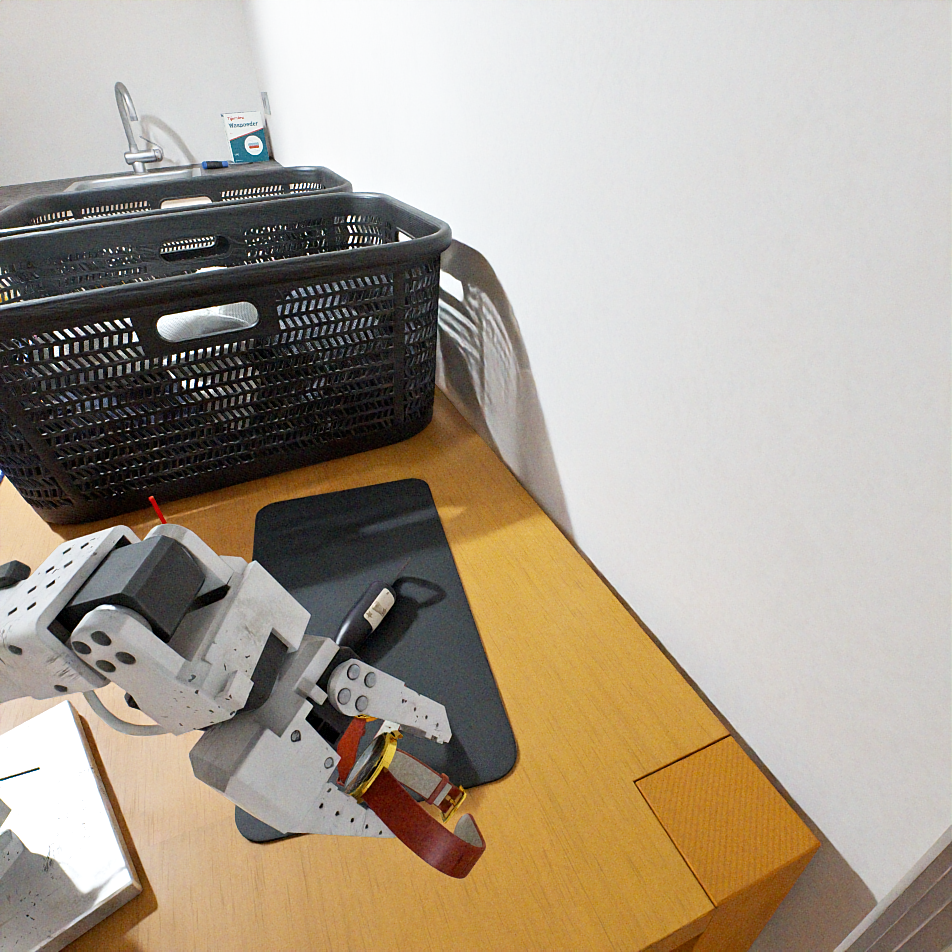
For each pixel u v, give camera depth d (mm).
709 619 482
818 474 346
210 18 2325
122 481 671
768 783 412
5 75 2169
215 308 846
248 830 397
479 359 828
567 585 581
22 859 369
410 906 359
